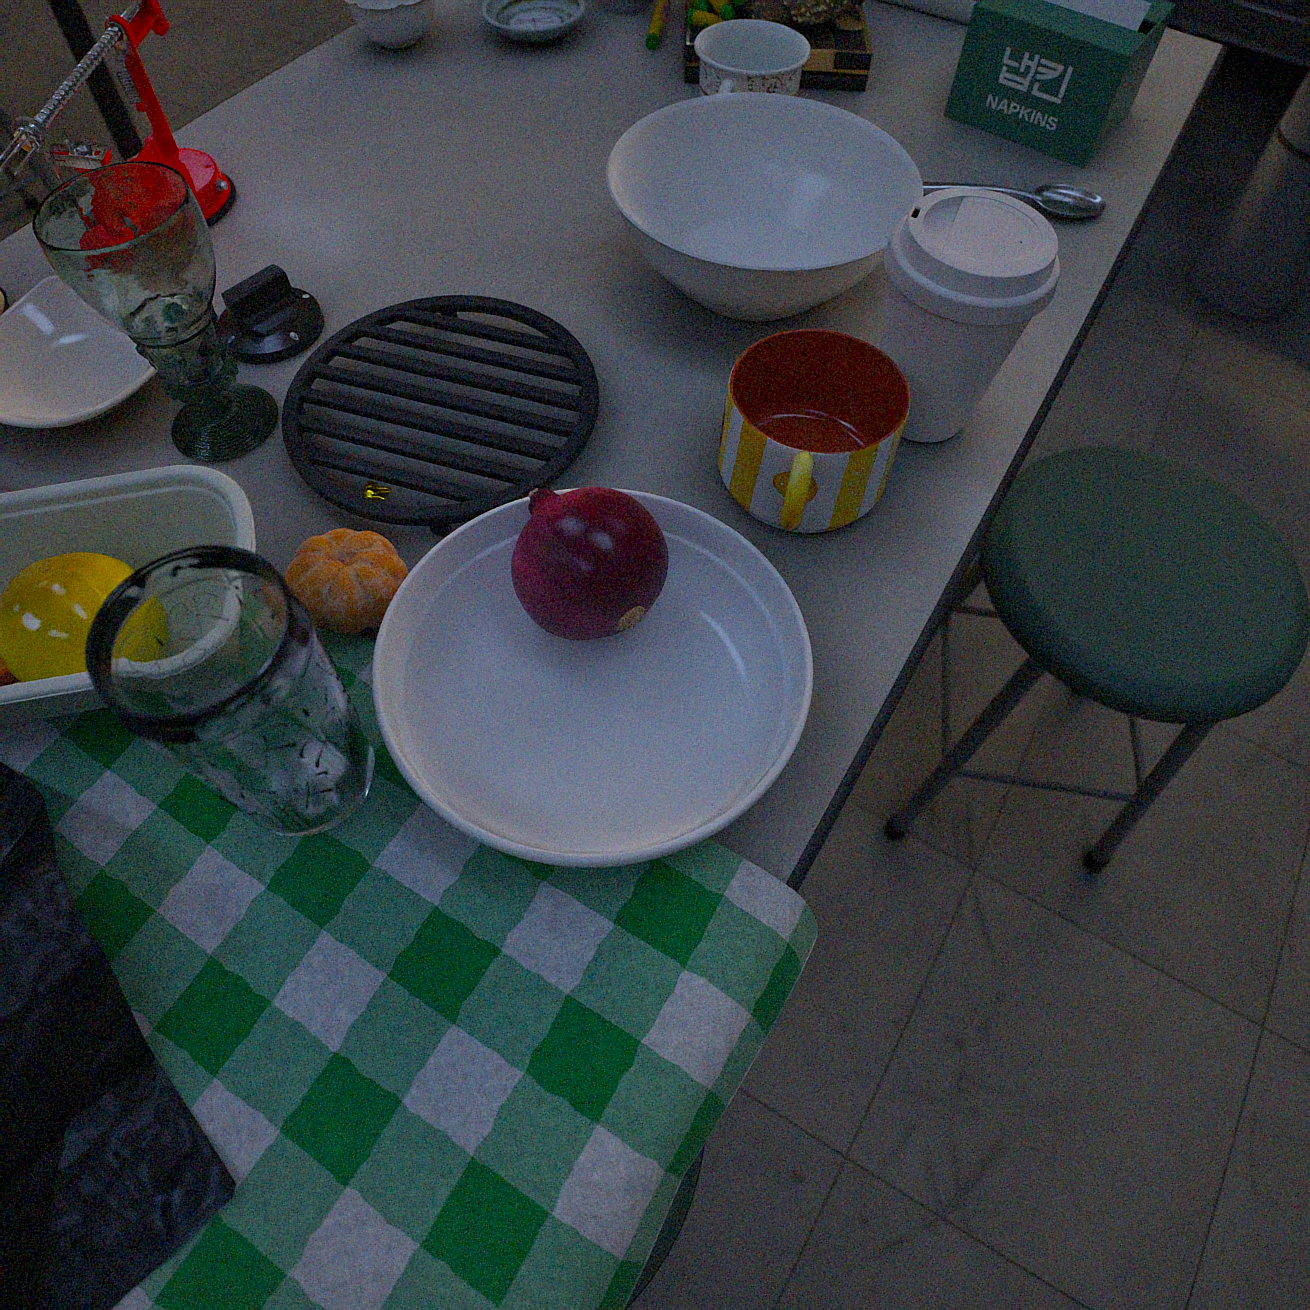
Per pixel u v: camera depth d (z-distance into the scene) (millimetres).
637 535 396
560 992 361
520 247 629
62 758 415
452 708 420
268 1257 312
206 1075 345
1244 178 2050
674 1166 345
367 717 429
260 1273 309
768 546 491
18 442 528
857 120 582
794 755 426
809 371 512
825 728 433
